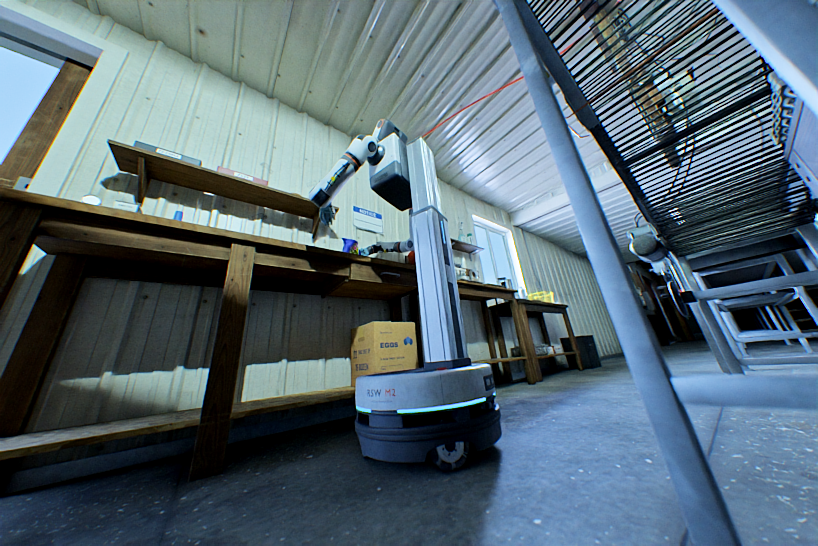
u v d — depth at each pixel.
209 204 1.518
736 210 1.030
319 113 2.201
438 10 1.622
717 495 0.277
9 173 1.192
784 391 0.252
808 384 0.242
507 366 2.630
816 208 1.024
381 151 1.225
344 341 1.740
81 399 1.012
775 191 1.177
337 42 1.733
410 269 1.651
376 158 1.229
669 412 0.308
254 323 1.457
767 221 1.116
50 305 0.999
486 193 3.528
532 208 3.748
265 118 1.945
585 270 5.499
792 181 0.927
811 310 1.694
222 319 0.979
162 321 1.228
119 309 1.155
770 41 0.289
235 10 1.535
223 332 0.968
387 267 1.564
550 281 4.207
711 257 1.807
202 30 1.609
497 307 2.772
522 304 2.616
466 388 0.757
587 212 0.413
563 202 3.401
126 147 1.175
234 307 1.016
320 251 1.301
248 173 1.724
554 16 0.805
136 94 1.460
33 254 1.058
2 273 0.711
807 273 1.015
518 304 2.600
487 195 3.550
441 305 0.931
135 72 1.511
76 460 0.948
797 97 0.537
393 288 1.664
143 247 0.923
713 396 0.287
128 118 1.399
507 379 2.575
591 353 3.194
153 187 1.380
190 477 0.798
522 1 0.729
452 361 0.850
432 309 0.948
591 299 5.131
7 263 0.722
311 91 2.022
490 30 1.733
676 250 1.413
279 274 1.523
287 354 1.497
